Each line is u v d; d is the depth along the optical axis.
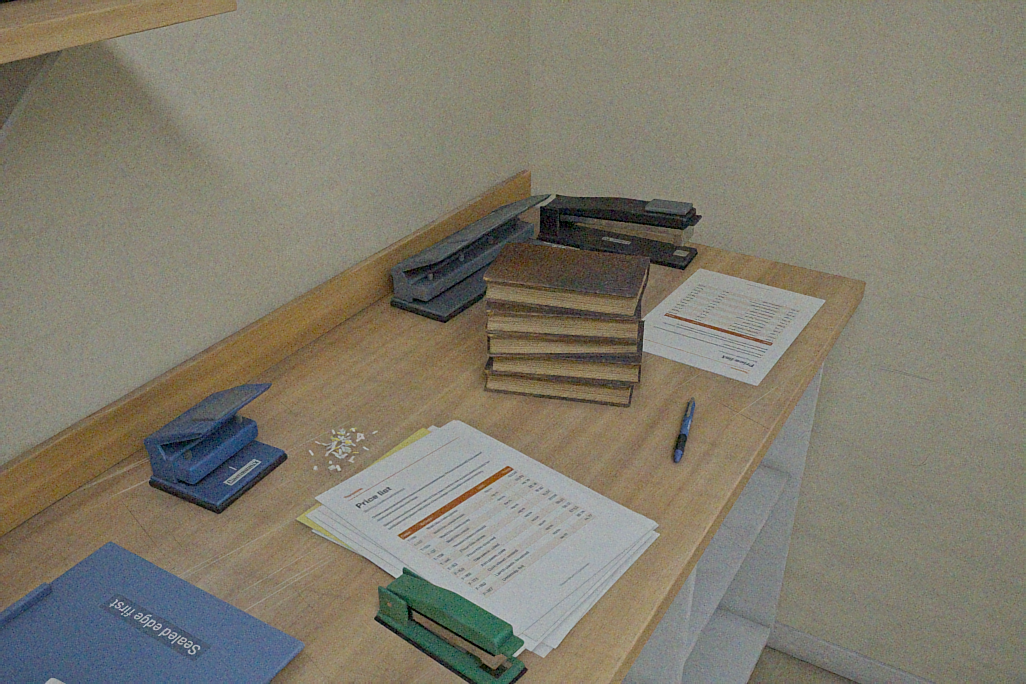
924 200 1.485
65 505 1.043
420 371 1.294
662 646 1.265
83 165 1.002
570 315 1.164
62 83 0.956
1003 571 1.680
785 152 1.568
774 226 1.632
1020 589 1.677
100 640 0.816
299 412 1.205
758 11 1.495
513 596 0.921
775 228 1.632
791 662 1.985
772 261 1.610
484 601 0.915
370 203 1.443
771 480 1.727
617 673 0.856
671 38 1.586
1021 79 1.346
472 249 1.532
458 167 1.627
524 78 1.739
